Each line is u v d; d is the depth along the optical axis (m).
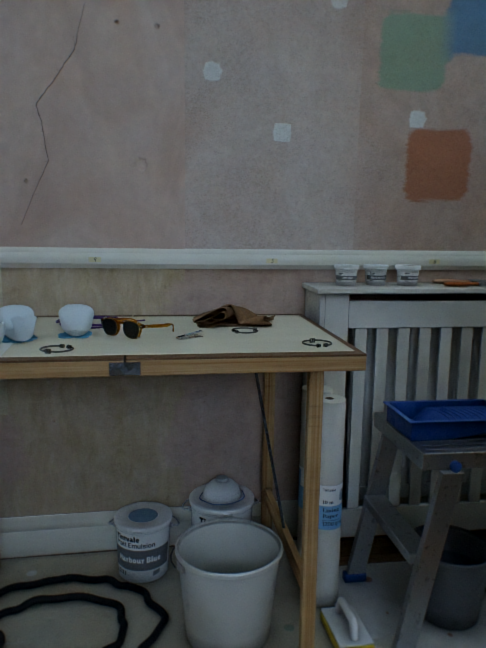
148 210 1.725
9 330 1.296
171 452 1.858
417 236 1.865
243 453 1.896
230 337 1.407
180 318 1.676
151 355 1.211
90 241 1.715
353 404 1.746
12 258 1.669
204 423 1.859
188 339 1.380
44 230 1.691
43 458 1.799
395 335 1.823
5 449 1.777
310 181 1.784
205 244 1.767
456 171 1.849
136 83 1.664
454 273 1.905
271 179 1.765
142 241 1.737
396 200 1.835
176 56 1.668
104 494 1.847
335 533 1.567
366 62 1.752
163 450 1.853
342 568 1.777
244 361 1.220
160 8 1.642
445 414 1.508
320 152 1.774
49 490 1.818
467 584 1.481
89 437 1.810
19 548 1.816
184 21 1.657
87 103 1.653
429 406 1.570
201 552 1.563
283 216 1.789
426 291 1.706
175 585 1.683
